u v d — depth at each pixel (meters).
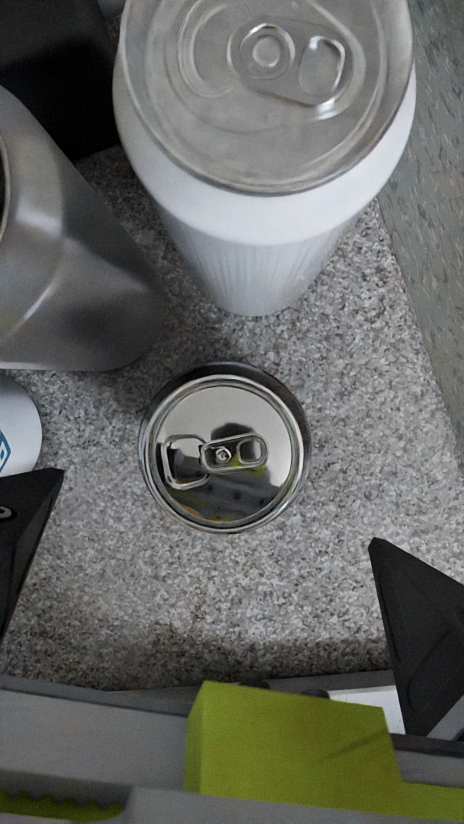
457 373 1.141
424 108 1.107
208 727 0.069
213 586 0.273
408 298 0.266
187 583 0.273
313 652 0.274
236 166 0.102
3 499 0.125
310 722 0.074
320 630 0.274
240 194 0.100
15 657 0.276
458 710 0.114
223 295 0.203
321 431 0.267
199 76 0.101
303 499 0.269
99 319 0.159
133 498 0.270
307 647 0.274
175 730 0.077
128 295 0.178
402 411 0.266
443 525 0.270
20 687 0.091
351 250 0.262
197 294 0.264
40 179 0.107
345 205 0.110
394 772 0.071
